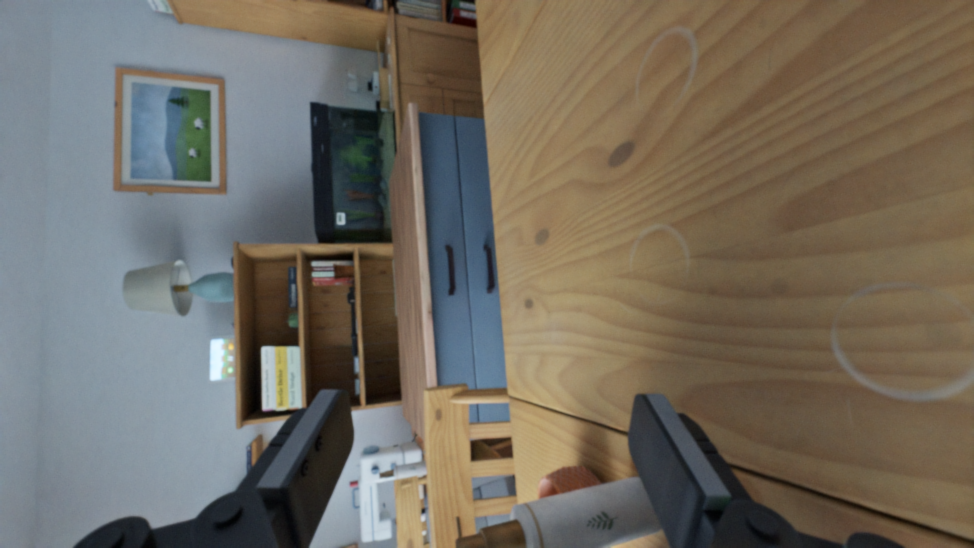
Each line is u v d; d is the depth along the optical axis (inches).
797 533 2.83
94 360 69.55
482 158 49.66
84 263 70.79
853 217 9.43
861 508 9.64
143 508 69.16
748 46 11.65
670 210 14.68
